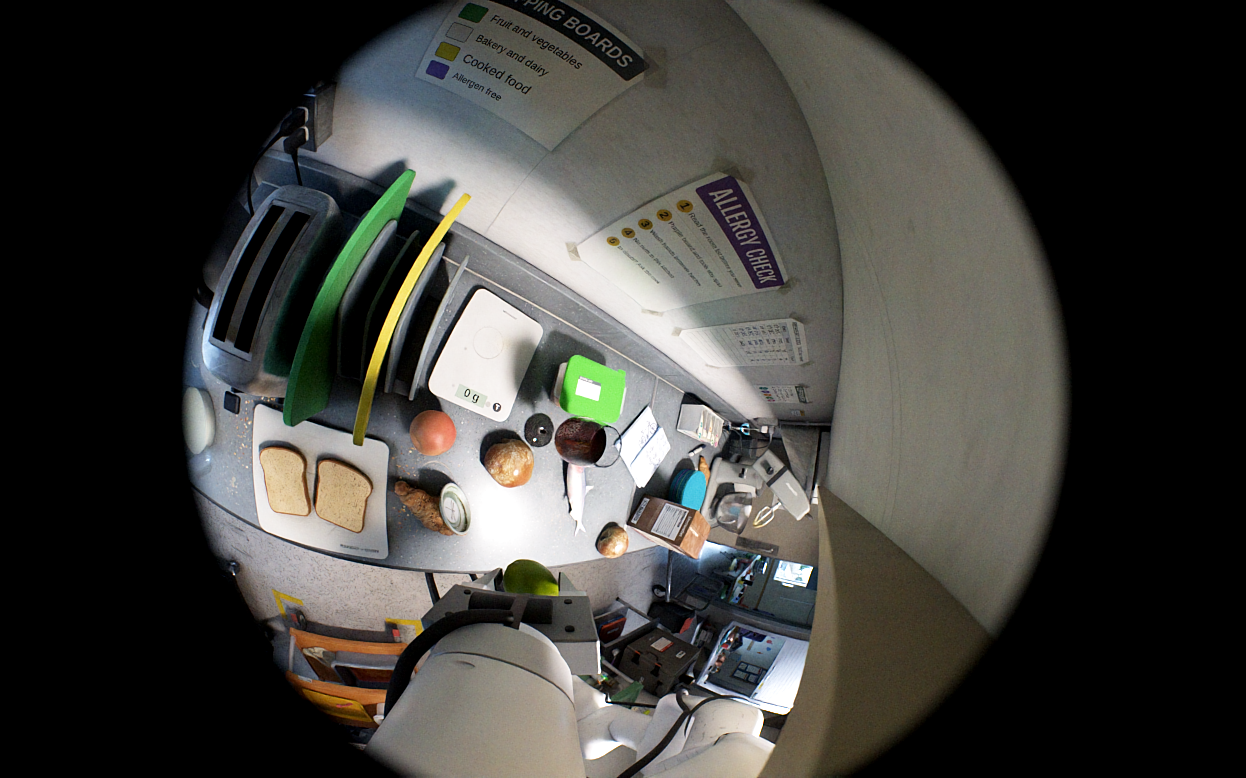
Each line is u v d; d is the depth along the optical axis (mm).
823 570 58
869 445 147
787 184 167
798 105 77
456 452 401
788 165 145
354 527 220
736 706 116
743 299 389
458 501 390
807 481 992
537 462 530
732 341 538
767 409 1018
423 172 181
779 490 940
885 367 107
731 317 453
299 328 120
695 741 84
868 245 94
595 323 557
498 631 76
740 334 500
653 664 1161
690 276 368
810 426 1076
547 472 548
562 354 574
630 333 593
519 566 206
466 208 267
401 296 163
